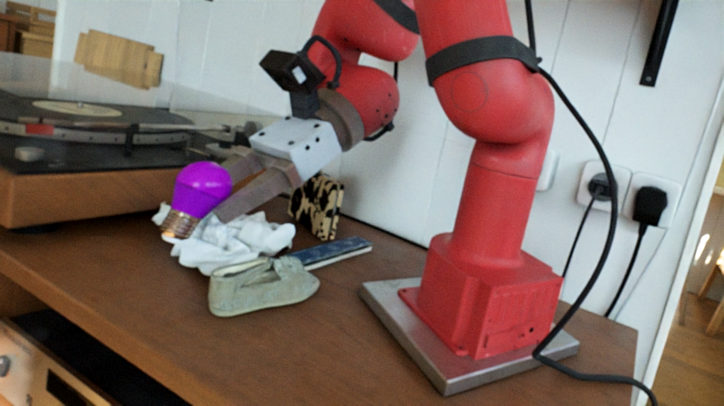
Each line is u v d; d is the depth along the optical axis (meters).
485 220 0.443
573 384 0.434
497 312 0.409
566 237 0.654
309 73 0.440
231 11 0.898
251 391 0.328
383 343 0.426
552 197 0.660
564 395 0.413
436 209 0.735
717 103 0.573
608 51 0.622
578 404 0.404
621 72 0.617
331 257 0.574
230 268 0.423
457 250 0.457
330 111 0.477
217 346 0.367
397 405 0.349
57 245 0.461
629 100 0.613
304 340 0.402
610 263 0.631
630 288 0.622
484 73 0.338
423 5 0.355
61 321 0.531
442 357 0.399
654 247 0.608
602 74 0.626
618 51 0.616
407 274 0.595
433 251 0.456
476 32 0.337
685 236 0.593
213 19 0.918
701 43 0.577
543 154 0.457
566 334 0.499
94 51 1.037
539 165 0.454
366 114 0.500
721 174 2.180
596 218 0.636
